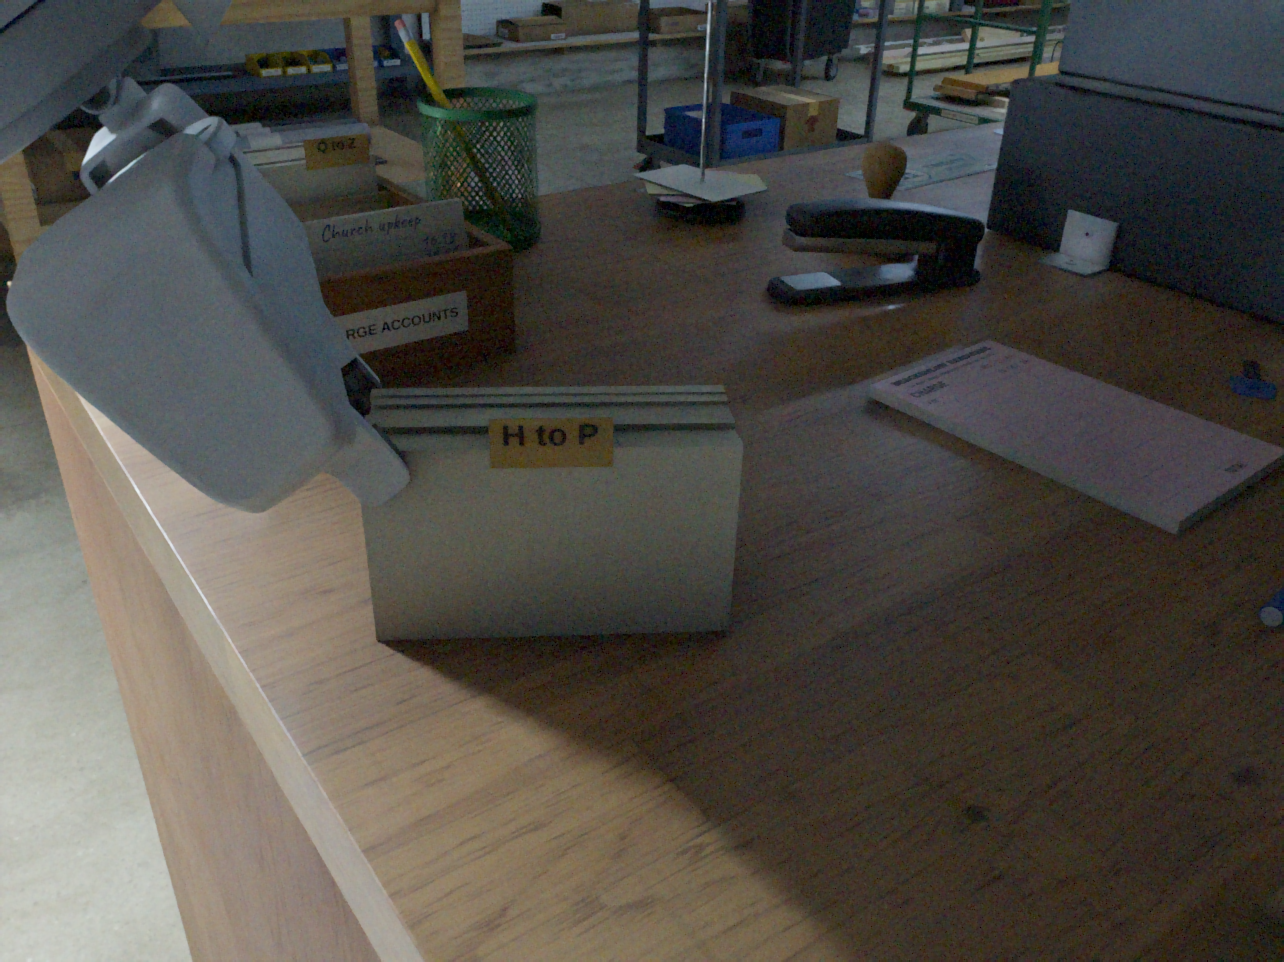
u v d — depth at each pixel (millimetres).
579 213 861
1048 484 506
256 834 464
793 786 338
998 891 306
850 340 650
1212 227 705
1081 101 755
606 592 392
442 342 590
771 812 329
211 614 407
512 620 394
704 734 357
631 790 335
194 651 467
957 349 642
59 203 3034
